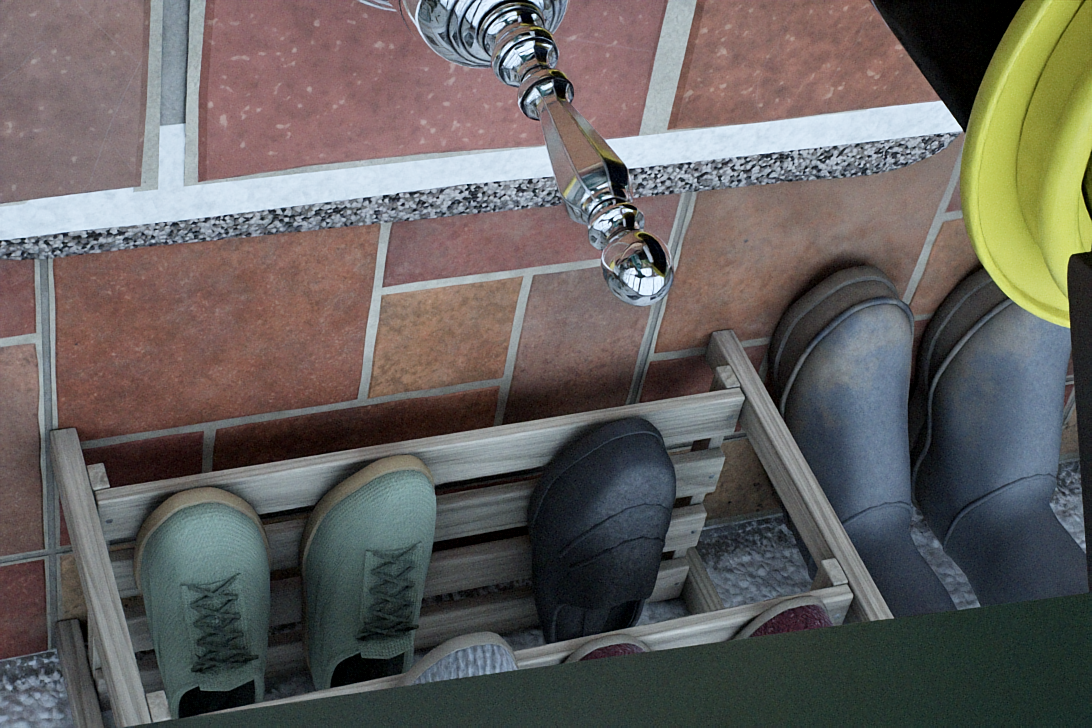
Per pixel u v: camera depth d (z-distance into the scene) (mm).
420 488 1384
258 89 420
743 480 1717
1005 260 304
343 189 451
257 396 1429
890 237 1547
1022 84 276
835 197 1490
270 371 1415
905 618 76
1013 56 268
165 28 403
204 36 406
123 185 426
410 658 1498
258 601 1407
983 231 297
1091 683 67
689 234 1463
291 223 1309
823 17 461
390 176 452
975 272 1617
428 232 1369
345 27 416
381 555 1400
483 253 1403
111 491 1353
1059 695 66
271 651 1536
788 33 461
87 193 425
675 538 1616
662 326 1529
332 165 443
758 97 473
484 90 441
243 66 414
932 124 503
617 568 1469
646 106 464
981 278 1597
